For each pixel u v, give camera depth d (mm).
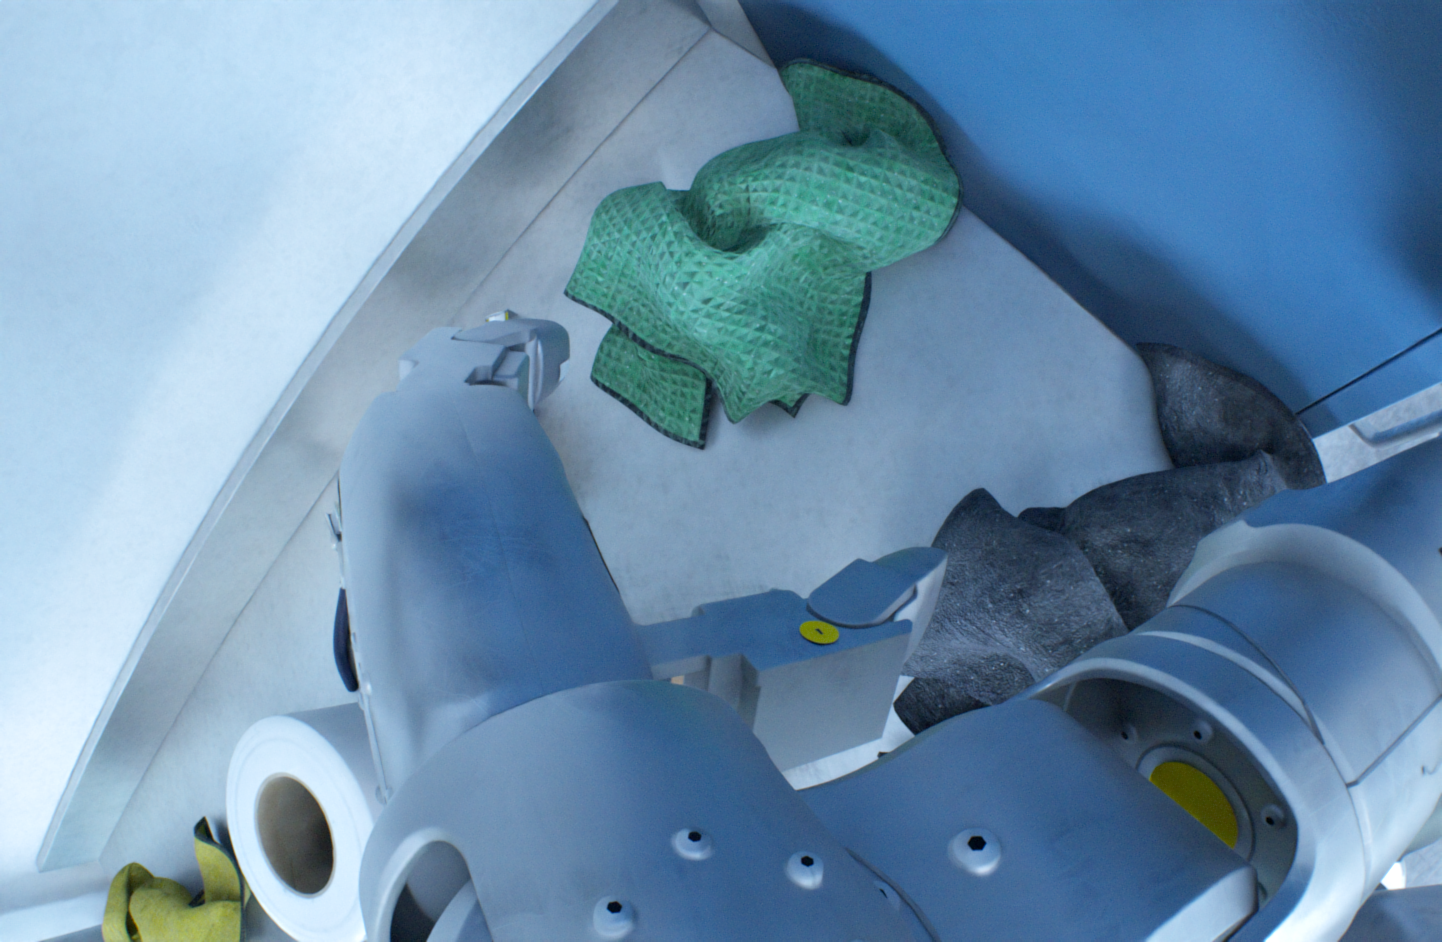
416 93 400
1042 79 290
